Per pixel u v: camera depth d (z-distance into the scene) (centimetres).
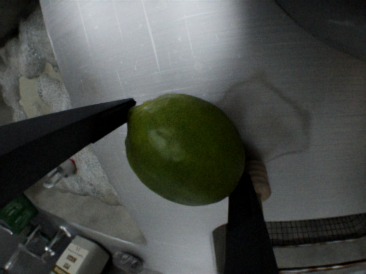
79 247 32.2
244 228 6.1
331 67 7.1
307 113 8.8
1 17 16.1
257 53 8.2
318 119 8.7
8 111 33.6
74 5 9.2
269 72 8.5
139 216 20.2
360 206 10.6
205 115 7.1
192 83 10.1
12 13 16.9
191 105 7.2
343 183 10.1
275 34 7.4
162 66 10.1
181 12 8.2
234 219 6.9
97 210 35.6
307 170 10.7
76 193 42.1
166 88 10.7
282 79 8.4
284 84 8.5
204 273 26.7
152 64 10.2
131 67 10.6
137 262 29.9
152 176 6.8
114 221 32.2
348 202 10.8
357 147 8.5
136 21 9.0
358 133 8.1
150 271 33.8
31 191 38.5
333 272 19.3
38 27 18.8
